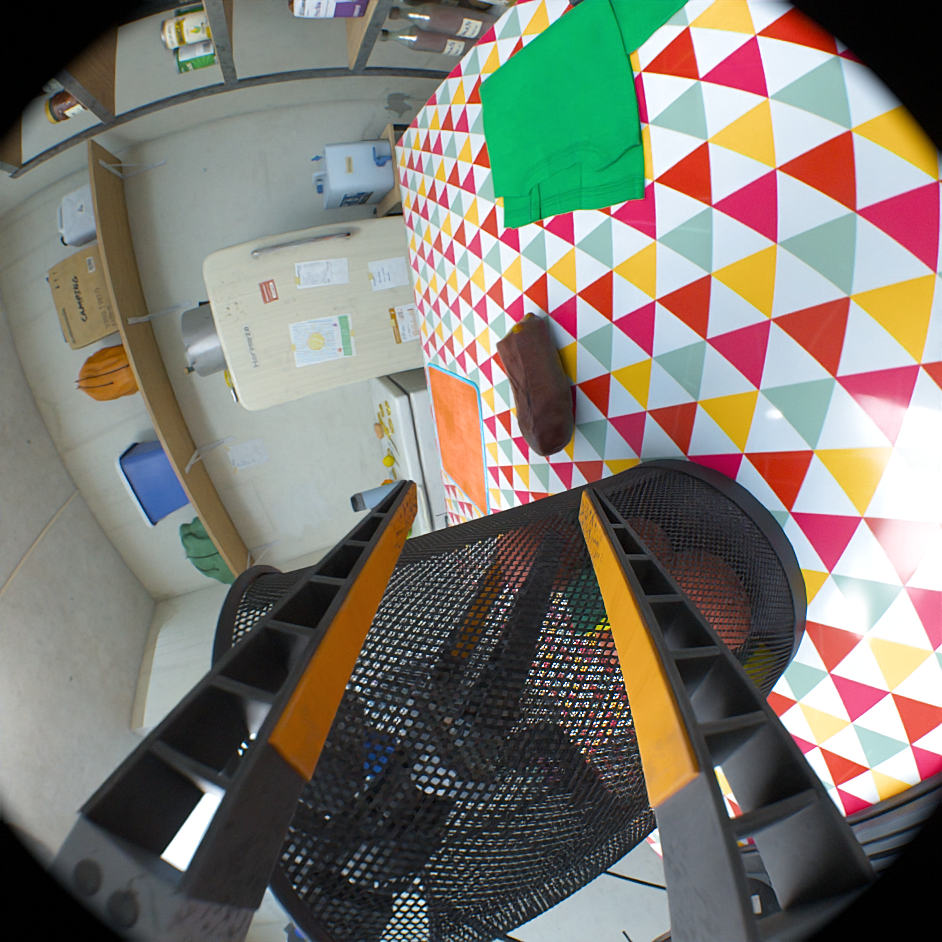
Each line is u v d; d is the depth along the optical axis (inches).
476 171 13.37
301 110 38.58
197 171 36.68
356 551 3.05
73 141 10.49
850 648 5.04
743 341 6.60
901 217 2.15
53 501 40.30
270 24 16.19
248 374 39.21
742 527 6.82
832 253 3.80
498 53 8.16
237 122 34.93
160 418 46.25
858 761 4.14
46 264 28.72
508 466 21.13
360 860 2.67
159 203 36.22
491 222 14.12
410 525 4.16
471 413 23.65
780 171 3.85
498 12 15.34
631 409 10.97
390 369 47.62
